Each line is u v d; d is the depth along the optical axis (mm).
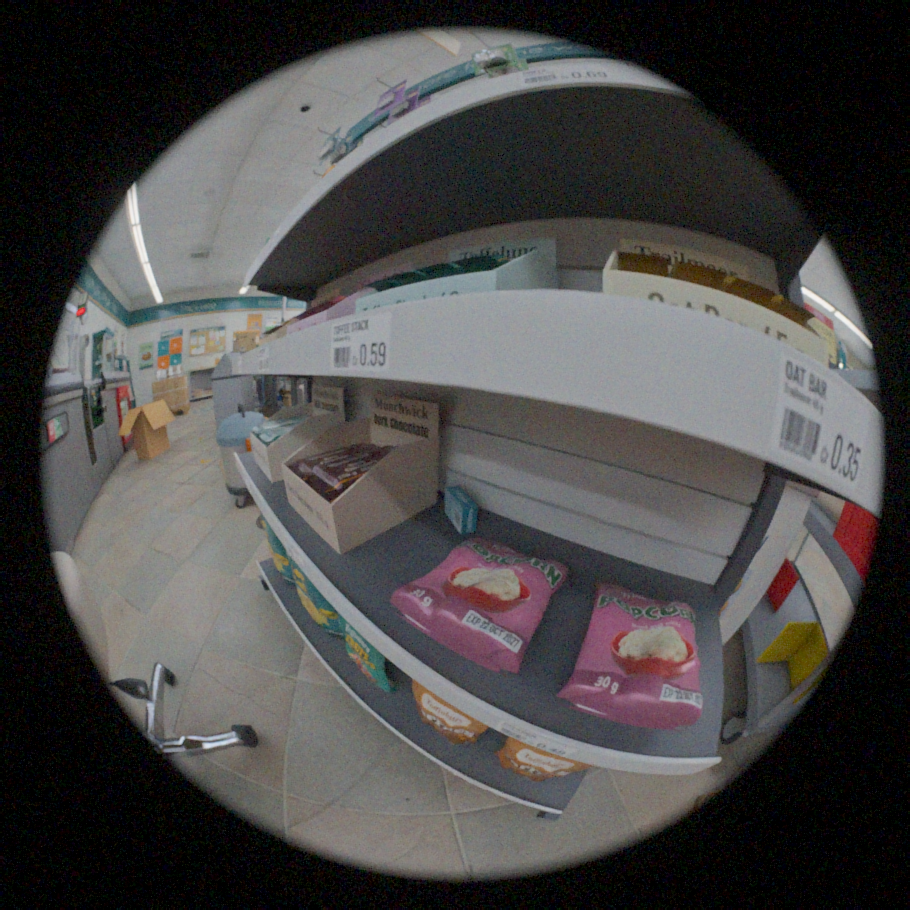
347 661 400
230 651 386
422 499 384
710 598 194
